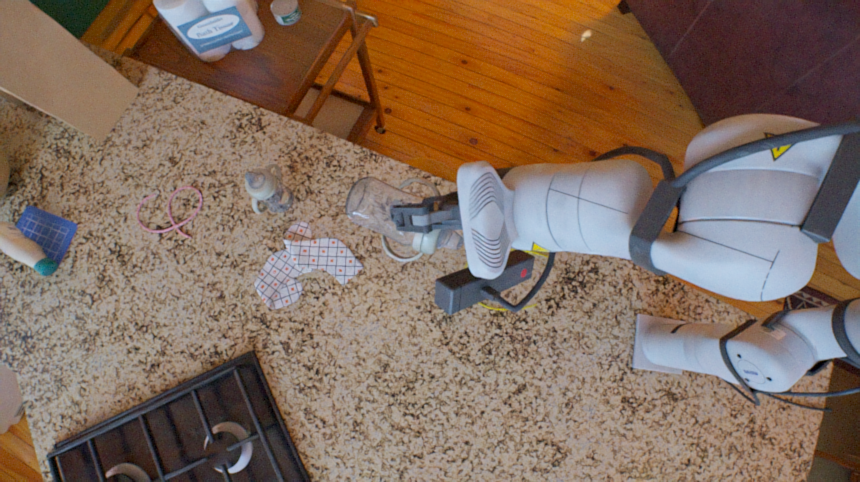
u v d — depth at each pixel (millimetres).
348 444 713
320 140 847
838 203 148
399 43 1967
